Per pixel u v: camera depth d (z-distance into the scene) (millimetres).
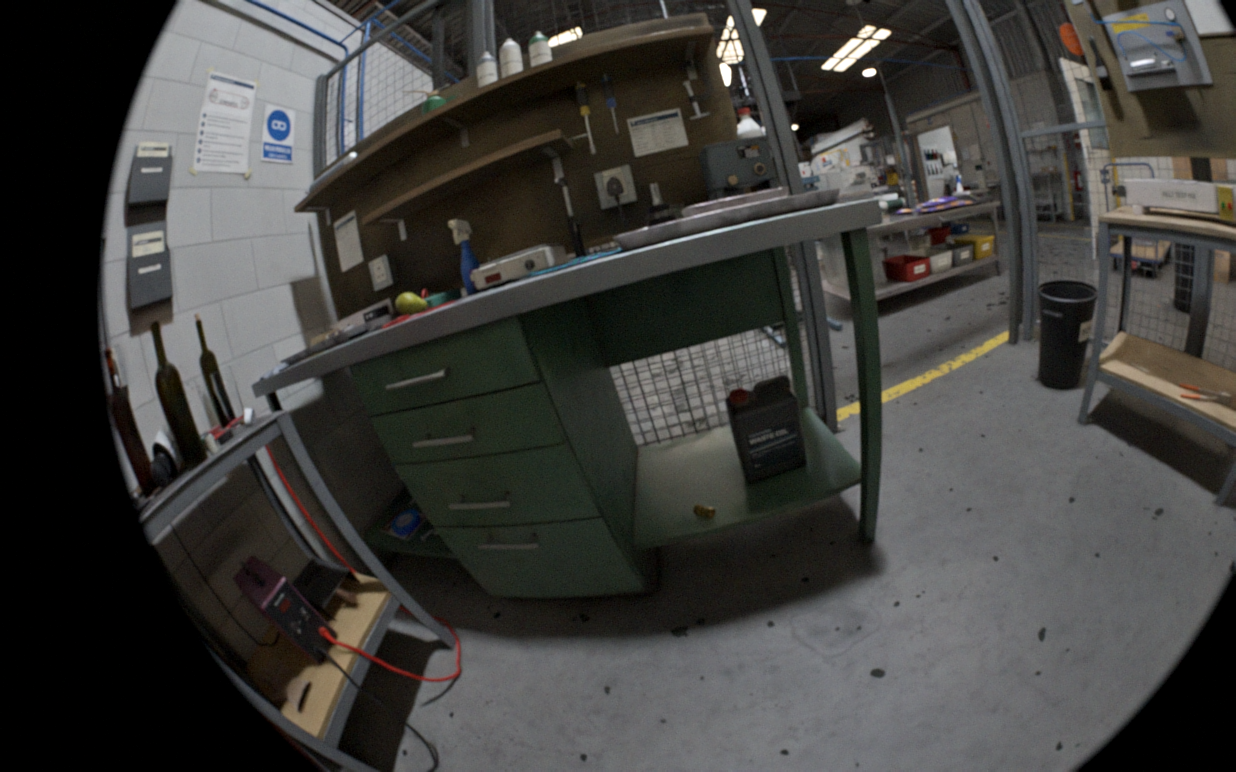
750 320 1115
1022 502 613
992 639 313
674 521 800
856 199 2312
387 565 768
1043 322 986
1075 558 339
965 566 542
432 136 828
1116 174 1609
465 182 854
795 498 784
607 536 643
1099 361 654
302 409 670
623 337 1076
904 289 2310
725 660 524
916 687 305
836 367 1865
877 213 550
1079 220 3520
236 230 418
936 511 760
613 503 729
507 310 507
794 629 571
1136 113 395
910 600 532
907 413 1268
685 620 661
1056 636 201
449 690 347
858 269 606
